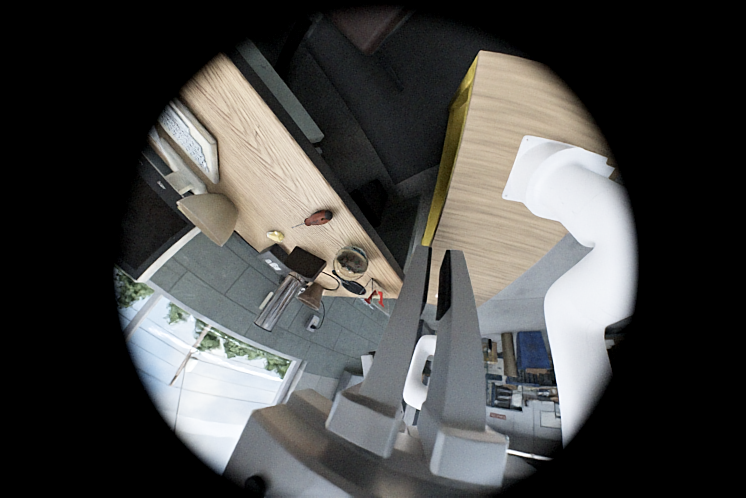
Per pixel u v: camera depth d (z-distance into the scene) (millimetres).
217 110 117
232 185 260
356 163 791
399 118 530
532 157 141
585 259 81
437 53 277
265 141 157
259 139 155
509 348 1733
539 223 234
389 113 522
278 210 284
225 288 503
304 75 427
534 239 266
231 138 158
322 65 384
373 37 130
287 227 327
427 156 634
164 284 301
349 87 458
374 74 396
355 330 1152
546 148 120
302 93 504
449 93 383
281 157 175
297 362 771
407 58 319
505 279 406
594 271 68
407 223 638
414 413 1852
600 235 63
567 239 580
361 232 257
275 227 348
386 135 612
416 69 346
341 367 963
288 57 341
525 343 1571
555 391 1425
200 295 412
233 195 292
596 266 66
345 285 473
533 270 877
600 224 62
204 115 122
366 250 295
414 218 634
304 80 448
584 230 82
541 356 1306
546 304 125
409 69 352
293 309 772
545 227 232
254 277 623
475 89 127
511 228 277
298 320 784
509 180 205
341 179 913
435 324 2569
